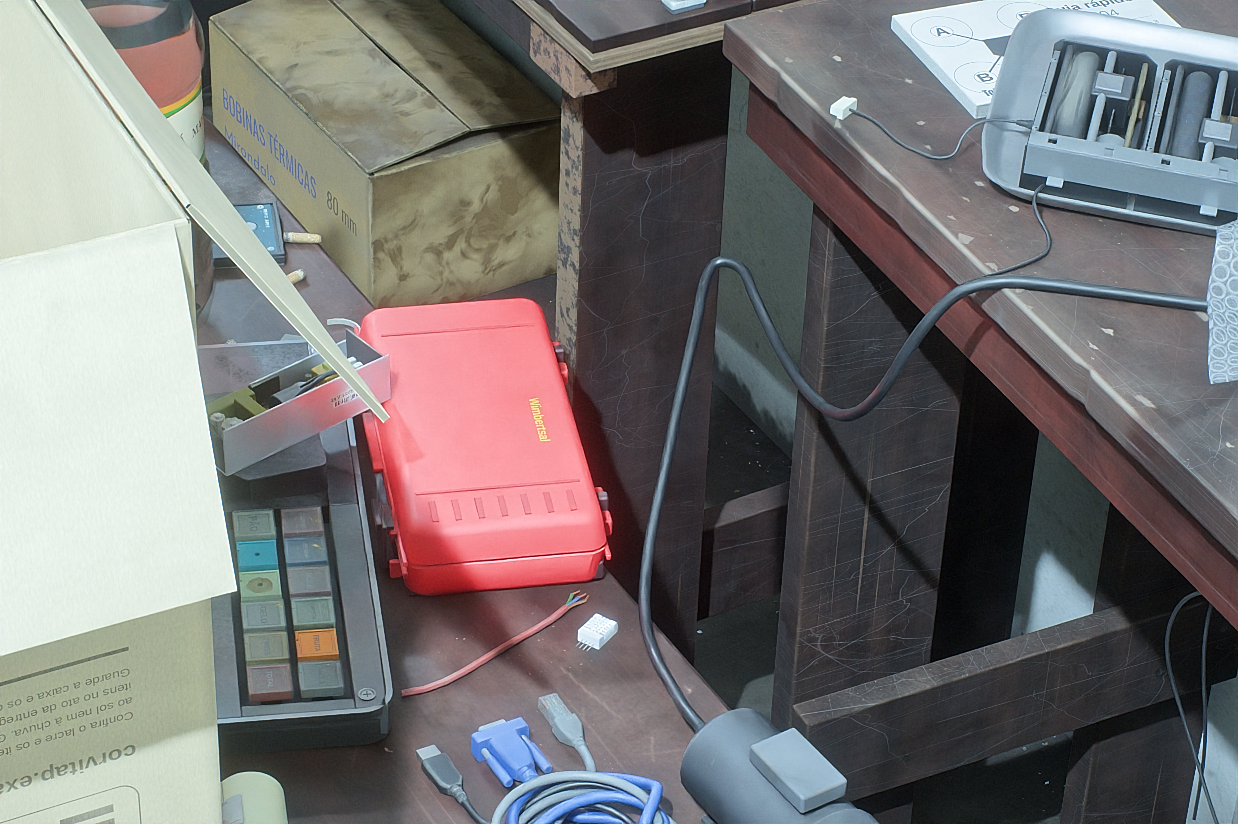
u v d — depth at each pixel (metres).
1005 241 1.778
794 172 1.981
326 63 3.169
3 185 1.607
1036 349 1.722
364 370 1.973
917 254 1.861
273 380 1.985
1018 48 1.917
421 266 3.113
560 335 2.216
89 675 1.442
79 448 1.330
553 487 1.933
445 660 1.878
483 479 1.937
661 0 1.983
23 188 1.569
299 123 3.125
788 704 2.256
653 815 1.732
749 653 2.743
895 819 2.376
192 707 1.481
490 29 3.303
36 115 1.510
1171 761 2.493
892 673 2.283
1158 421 1.643
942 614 2.566
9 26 1.516
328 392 1.960
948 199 1.812
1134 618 2.343
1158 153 1.845
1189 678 2.404
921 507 2.200
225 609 1.867
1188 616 2.362
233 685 1.813
